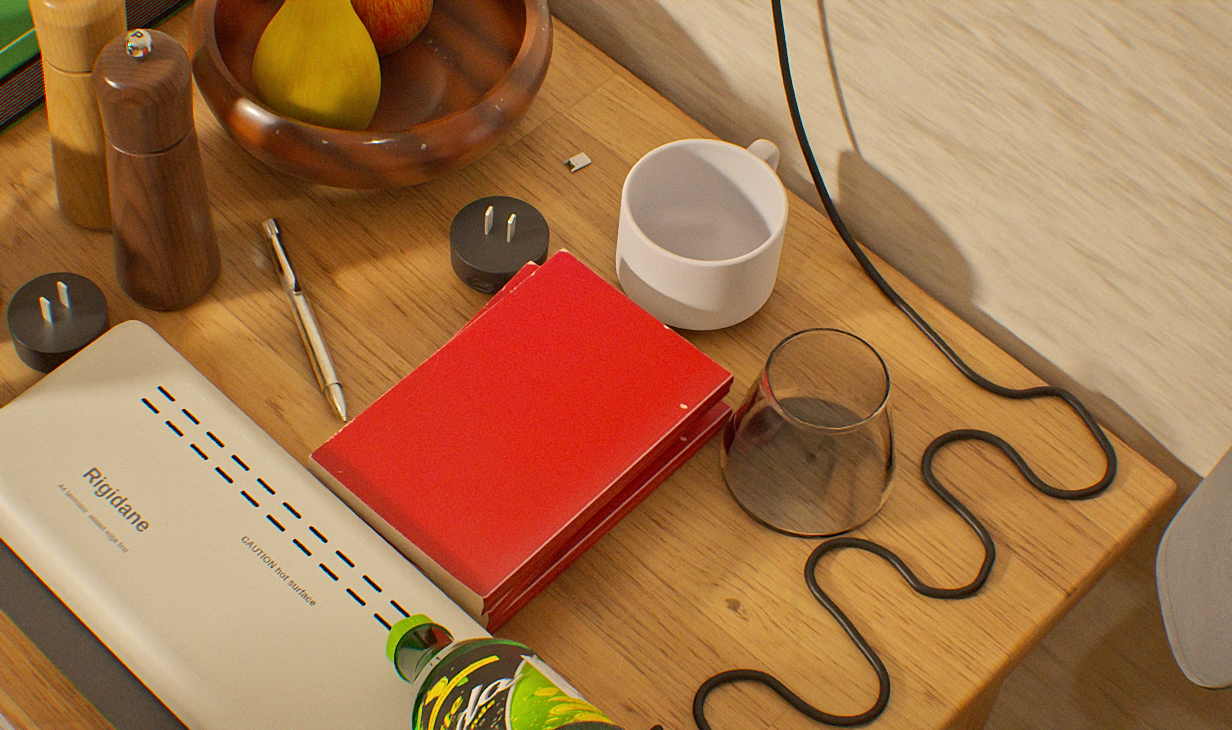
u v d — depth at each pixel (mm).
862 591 1129
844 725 1081
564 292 1166
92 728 1056
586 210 1261
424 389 1124
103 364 1099
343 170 1194
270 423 1165
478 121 1202
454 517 1082
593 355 1144
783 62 1206
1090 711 1408
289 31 1203
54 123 1175
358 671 1011
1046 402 1204
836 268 1248
